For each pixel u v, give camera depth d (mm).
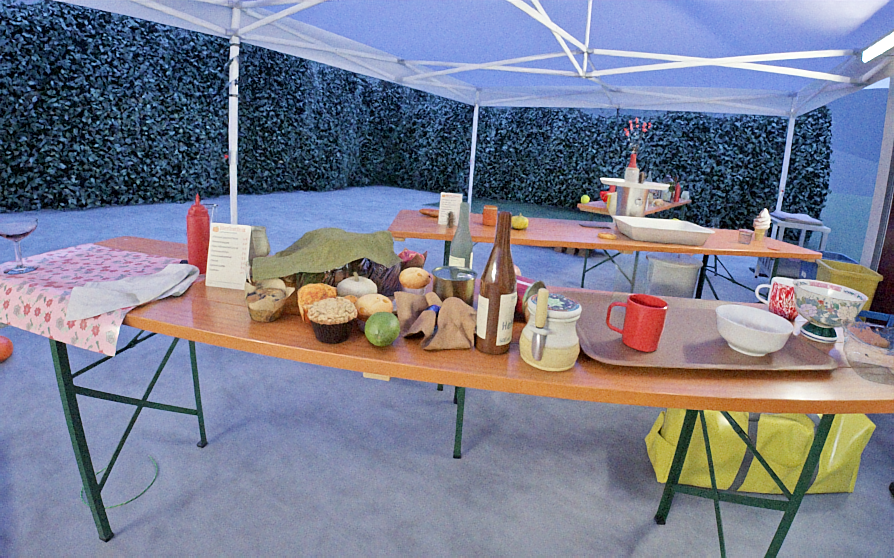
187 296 834
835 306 736
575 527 1123
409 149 10645
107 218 4707
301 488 1204
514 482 1303
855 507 1095
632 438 1545
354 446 1424
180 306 779
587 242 1715
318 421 1543
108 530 898
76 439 832
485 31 4000
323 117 8535
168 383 1656
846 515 1069
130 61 5046
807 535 1020
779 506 656
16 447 1115
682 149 7481
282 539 1013
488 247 4737
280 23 2920
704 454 1233
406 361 657
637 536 1084
